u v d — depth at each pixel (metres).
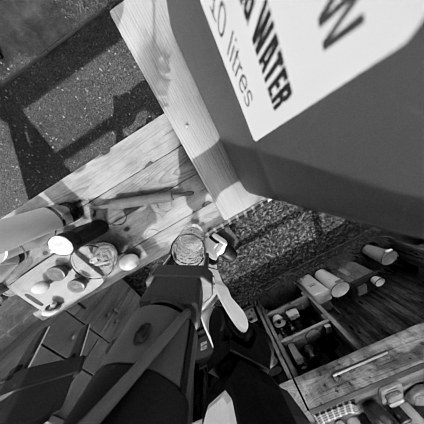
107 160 0.379
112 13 0.134
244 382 0.281
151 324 0.106
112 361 0.087
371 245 1.611
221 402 0.270
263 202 0.511
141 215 0.434
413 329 0.935
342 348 1.356
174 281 0.172
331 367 0.972
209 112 0.153
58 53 0.902
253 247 1.504
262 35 0.052
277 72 0.054
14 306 0.961
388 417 0.793
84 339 0.282
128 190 0.408
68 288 0.436
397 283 1.555
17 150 1.043
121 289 1.317
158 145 0.379
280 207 1.387
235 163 0.162
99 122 1.036
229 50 0.072
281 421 0.247
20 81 0.927
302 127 0.057
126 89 0.991
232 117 0.109
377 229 1.580
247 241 1.474
